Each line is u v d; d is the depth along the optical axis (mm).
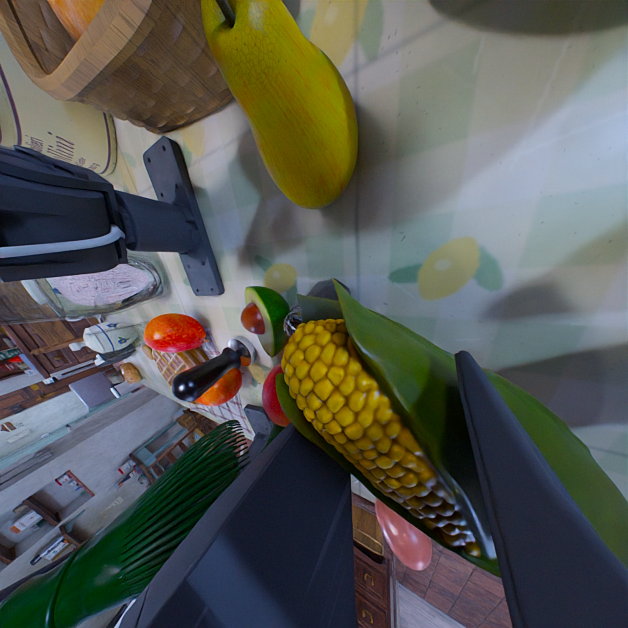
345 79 110
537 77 82
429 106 100
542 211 96
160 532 61
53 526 1817
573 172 88
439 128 101
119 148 223
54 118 180
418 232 123
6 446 2987
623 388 108
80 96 129
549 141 87
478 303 123
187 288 274
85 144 205
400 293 143
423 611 1976
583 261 97
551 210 95
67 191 110
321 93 67
